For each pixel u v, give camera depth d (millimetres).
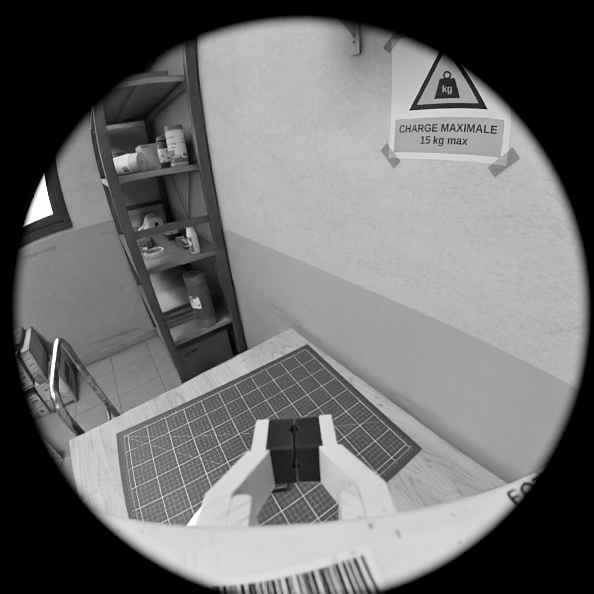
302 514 438
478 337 430
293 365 771
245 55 607
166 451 548
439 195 396
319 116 517
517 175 297
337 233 611
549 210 281
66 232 1467
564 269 290
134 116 1359
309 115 536
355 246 582
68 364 1709
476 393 467
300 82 515
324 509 444
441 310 471
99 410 1506
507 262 351
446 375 510
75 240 1522
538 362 357
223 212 1092
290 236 768
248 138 747
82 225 1518
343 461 75
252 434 585
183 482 489
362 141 465
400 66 349
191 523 406
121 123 1377
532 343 358
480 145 318
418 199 427
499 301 381
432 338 508
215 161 978
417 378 577
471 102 300
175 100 1083
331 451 80
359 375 750
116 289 1821
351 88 434
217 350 1532
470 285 410
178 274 1763
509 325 379
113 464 516
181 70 928
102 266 1699
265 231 872
